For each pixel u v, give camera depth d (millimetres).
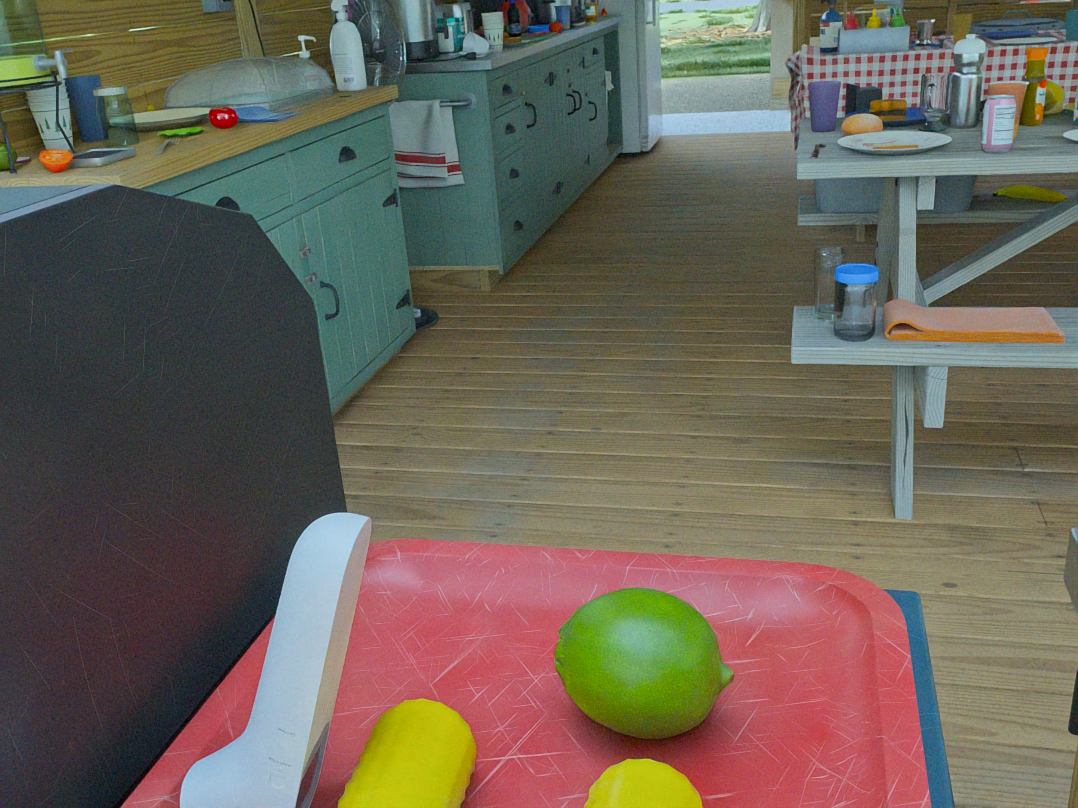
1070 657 1875
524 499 2583
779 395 3078
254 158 2552
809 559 2237
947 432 2765
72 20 2597
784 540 2316
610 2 6651
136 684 438
